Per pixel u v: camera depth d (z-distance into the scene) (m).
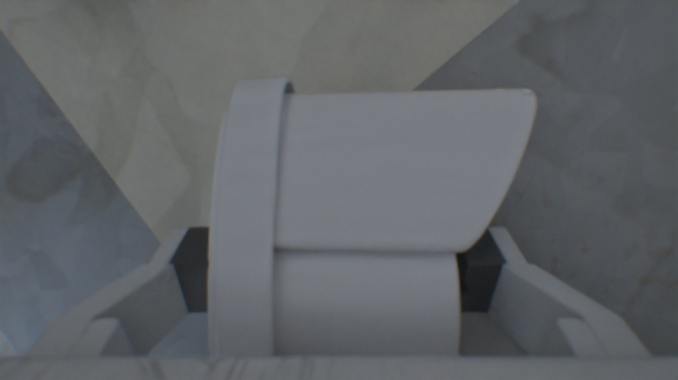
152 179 0.148
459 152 0.092
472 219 0.088
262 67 0.138
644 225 0.120
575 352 0.068
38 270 0.160
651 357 0.061
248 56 0.138
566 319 0.075
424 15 0.127
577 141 0.122
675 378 0.056
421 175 0.091
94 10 0.148
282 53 0.136
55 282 0.159
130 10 0.145
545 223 0.125
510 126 0.093
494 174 0.090
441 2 0.126
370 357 0.061
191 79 0.143
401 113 0.097
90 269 0.156
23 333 0.163
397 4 0.128
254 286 0.088
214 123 0.142
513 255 0.093
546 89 0.122
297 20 0.134
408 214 0.090
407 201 0.090
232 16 0.138
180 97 0.144
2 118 0.158
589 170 0.122
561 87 0.122
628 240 0.121
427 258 0.092
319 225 0.091
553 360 0.060
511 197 0.126
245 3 0.137
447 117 0.096
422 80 0.128
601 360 0.060
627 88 0.118
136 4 0.145
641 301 0.121
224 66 0.140
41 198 0.158
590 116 0.121
